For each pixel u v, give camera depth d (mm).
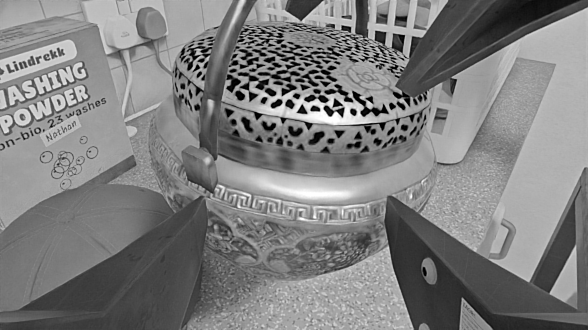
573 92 948
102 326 71
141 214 360
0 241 335
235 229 130
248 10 111
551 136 1023
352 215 127
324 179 128
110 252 319
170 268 97
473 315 75
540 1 120
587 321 54
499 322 67
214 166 122
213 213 131
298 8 183
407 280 106
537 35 939
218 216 130
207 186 127
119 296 76
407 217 108
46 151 478
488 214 499
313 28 174
